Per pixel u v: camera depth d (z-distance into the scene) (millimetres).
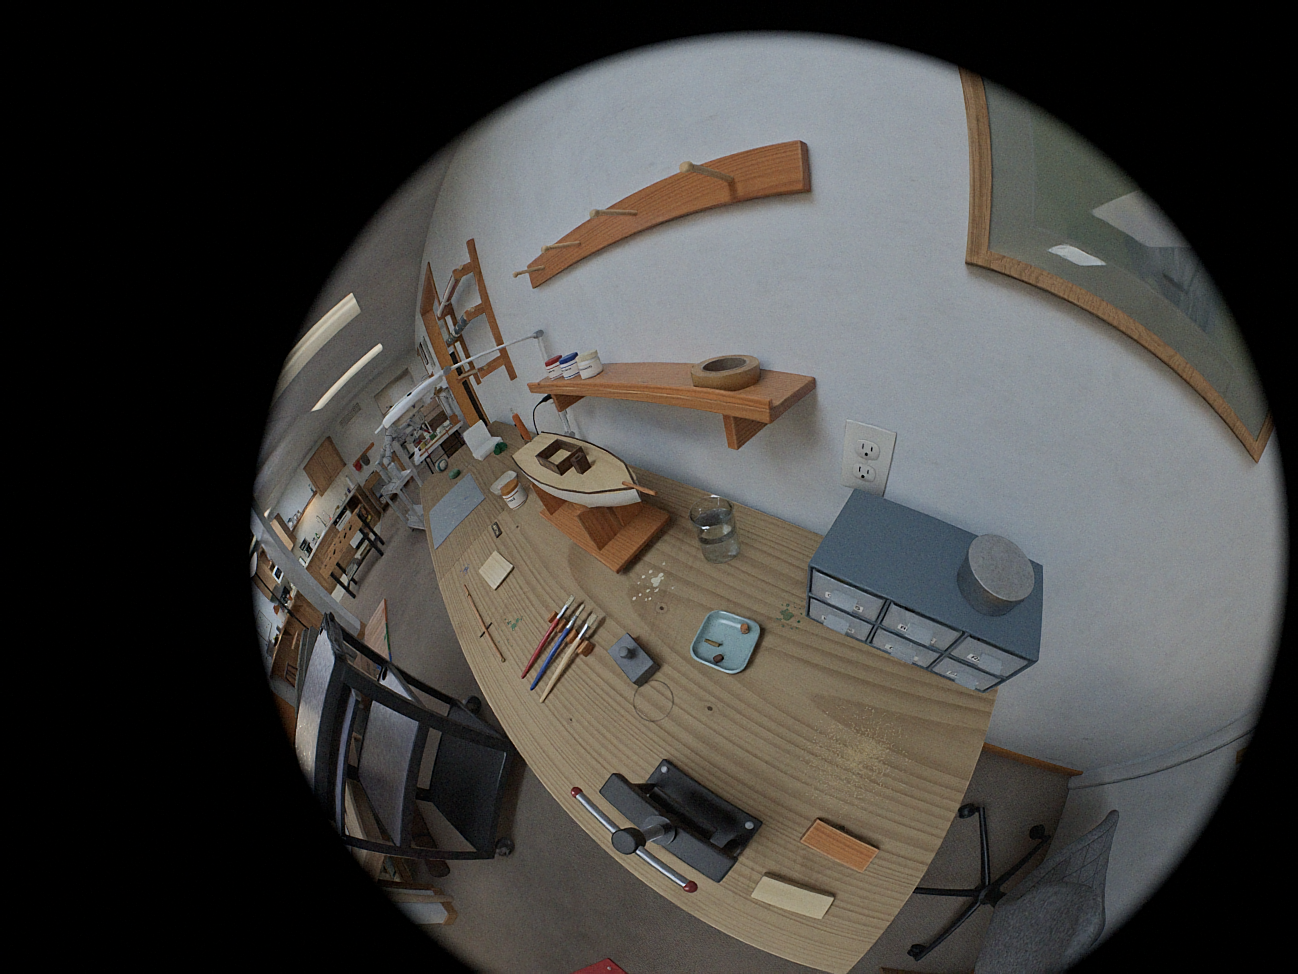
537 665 424
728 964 423
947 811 264
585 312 455
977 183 94
